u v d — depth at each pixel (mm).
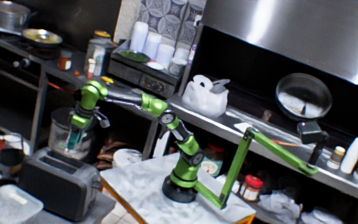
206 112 2587
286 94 2785
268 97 2937
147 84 2900
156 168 2016
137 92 2909
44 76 2905
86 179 1462
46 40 3315
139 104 1475
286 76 2755
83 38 3443
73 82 2825
